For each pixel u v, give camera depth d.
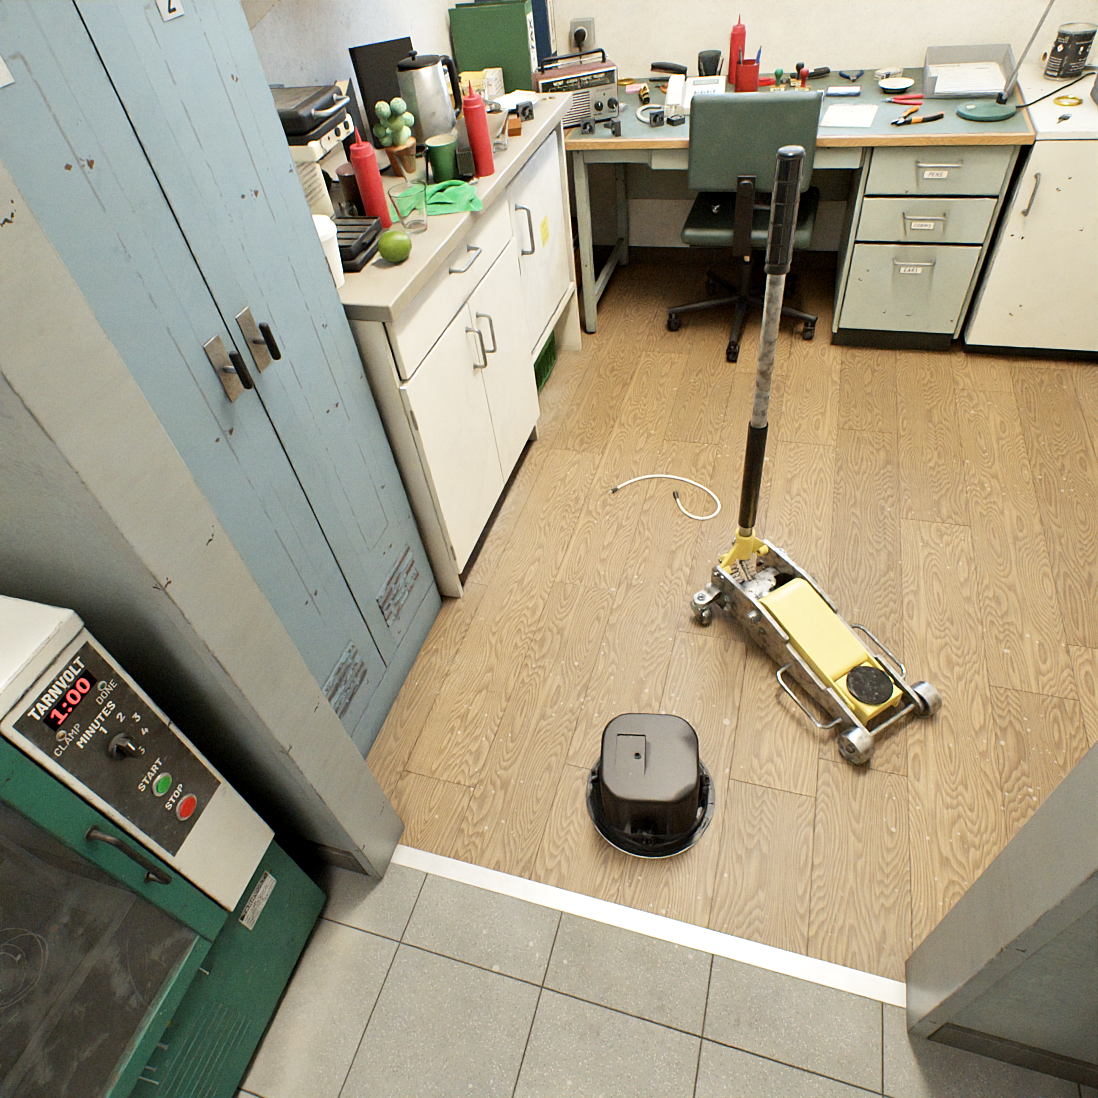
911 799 1.549
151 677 1.107
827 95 2.454
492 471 2.115
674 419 2.538
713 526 2.164
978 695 1.698
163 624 0.956
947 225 2.305
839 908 1.419
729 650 1.857
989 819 1.504
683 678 1.814
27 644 0.788
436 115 1.889
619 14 2.724
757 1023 1.304
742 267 2.718
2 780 0.770
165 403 1.032
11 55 0.775
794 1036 1.286
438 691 1.865
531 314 2.307
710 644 1.876
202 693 1.094
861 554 2.029
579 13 2.758
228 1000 1.229
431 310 1.622
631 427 2.533
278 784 1.308
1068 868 0.777
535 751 1.719
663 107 2.564
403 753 1.753
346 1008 1.390
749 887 1.463
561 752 1.711
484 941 1.446
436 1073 1.304
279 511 1.308
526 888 1.505
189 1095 1.166
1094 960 0.882
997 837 1.478
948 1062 1.238
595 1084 1.268
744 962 1.372
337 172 1.646
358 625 1.629
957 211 2.269
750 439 1.586
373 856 1.492
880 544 2.047
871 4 2.497
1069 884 0.769
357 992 1.407
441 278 1.647
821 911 1.419
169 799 1.005
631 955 1.401
